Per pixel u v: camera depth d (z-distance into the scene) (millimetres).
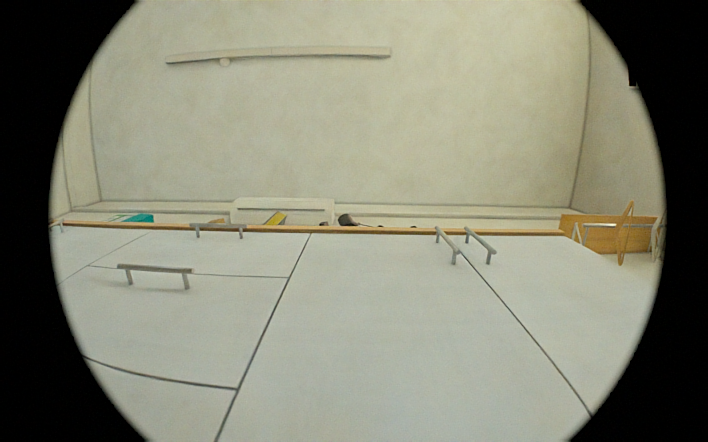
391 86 2727
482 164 2956
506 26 2533
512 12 2488
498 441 228
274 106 2781
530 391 281
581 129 2826
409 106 2784
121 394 250
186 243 691
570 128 2827
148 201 3072
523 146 2894
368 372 319
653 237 1472
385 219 2524
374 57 2645
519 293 487
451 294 488
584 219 1689
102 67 2594
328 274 553
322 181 3012
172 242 694
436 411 266
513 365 322
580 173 2912
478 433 238
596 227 1706
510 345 358
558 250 683
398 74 2693
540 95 2731
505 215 2601
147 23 2484
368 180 3009
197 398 268
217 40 2577
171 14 2474
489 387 292
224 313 419
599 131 2591
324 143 2893
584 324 389
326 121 2828
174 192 3044
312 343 365
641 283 492
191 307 428
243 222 2232
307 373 315
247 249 666
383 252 664
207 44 2586
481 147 2902
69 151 2460
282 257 627
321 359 337
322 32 2573
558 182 3009
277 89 2732
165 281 502
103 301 417
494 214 2612
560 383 286
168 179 2999
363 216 2605
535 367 316
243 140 2880
